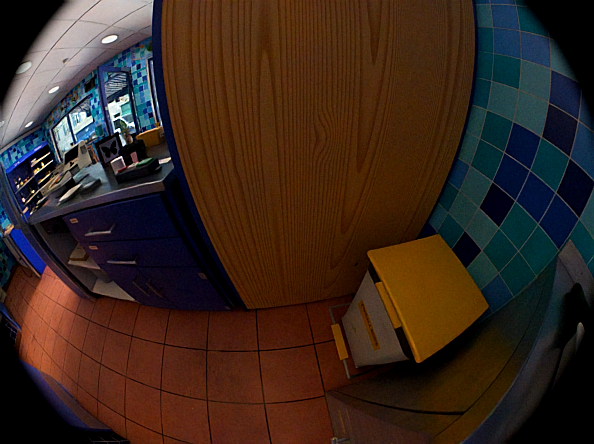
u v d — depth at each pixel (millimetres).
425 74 276
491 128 277
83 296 647
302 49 244
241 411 452
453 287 364
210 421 370
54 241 380
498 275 290
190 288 621
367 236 626
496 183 305
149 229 402
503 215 287
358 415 175
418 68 267
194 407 413
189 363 611
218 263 593
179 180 375
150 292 627
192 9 139
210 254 612
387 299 382
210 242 521
